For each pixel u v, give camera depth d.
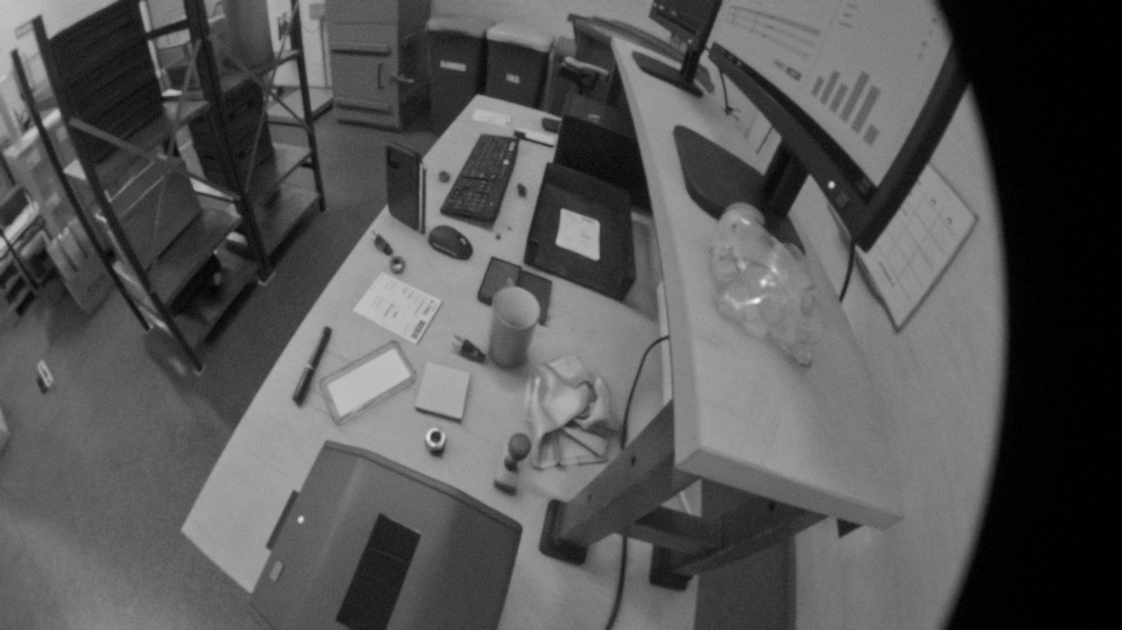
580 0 2.197
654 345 0.597
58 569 0.811
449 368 0.593
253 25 1.220
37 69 2.297
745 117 2.115
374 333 0.639
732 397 0.170
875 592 0.454
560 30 2.431
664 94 0.552
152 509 1.101
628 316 0.696
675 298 0.232
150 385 1.430
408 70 2.683
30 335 1.492
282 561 0.300
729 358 0.187
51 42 0.520
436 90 2.621
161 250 1.359
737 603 0.963
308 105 1.731
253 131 1.689
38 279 1.493
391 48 2.415
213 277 1.677
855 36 0.092
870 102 0.089
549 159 1.066
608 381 0.603
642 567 0.417
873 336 0.814
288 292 1.826
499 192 0.868
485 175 0.913
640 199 0.925
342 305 0.672
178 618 0.886
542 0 2.317
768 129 1.869
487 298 0.682
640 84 0.560
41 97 1.398
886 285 0.745
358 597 0.264
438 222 0.832
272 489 0.466
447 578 0.282
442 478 0.497
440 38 2.280
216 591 0.981
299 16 1.393
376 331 0.642
